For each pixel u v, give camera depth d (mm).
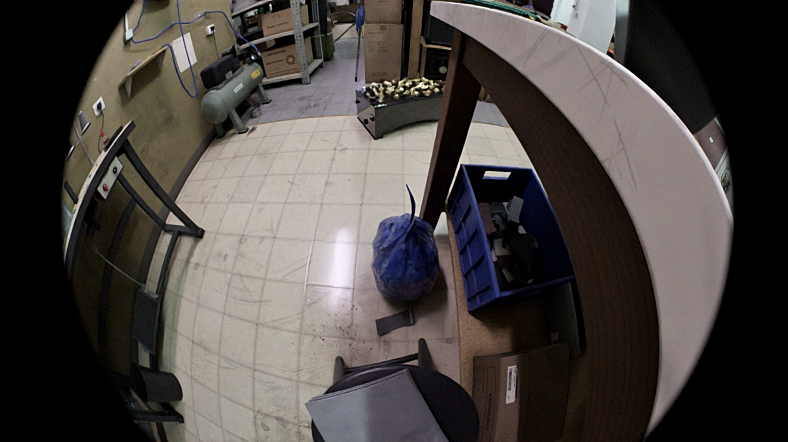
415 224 556
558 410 250
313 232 928
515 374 332
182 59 692
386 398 229
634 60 79
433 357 660
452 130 523
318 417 199
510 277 554
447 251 905
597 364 72
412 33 1228
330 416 203
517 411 276
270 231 916
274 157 1203
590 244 109
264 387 525
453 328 723
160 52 403
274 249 868
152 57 350
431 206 799
